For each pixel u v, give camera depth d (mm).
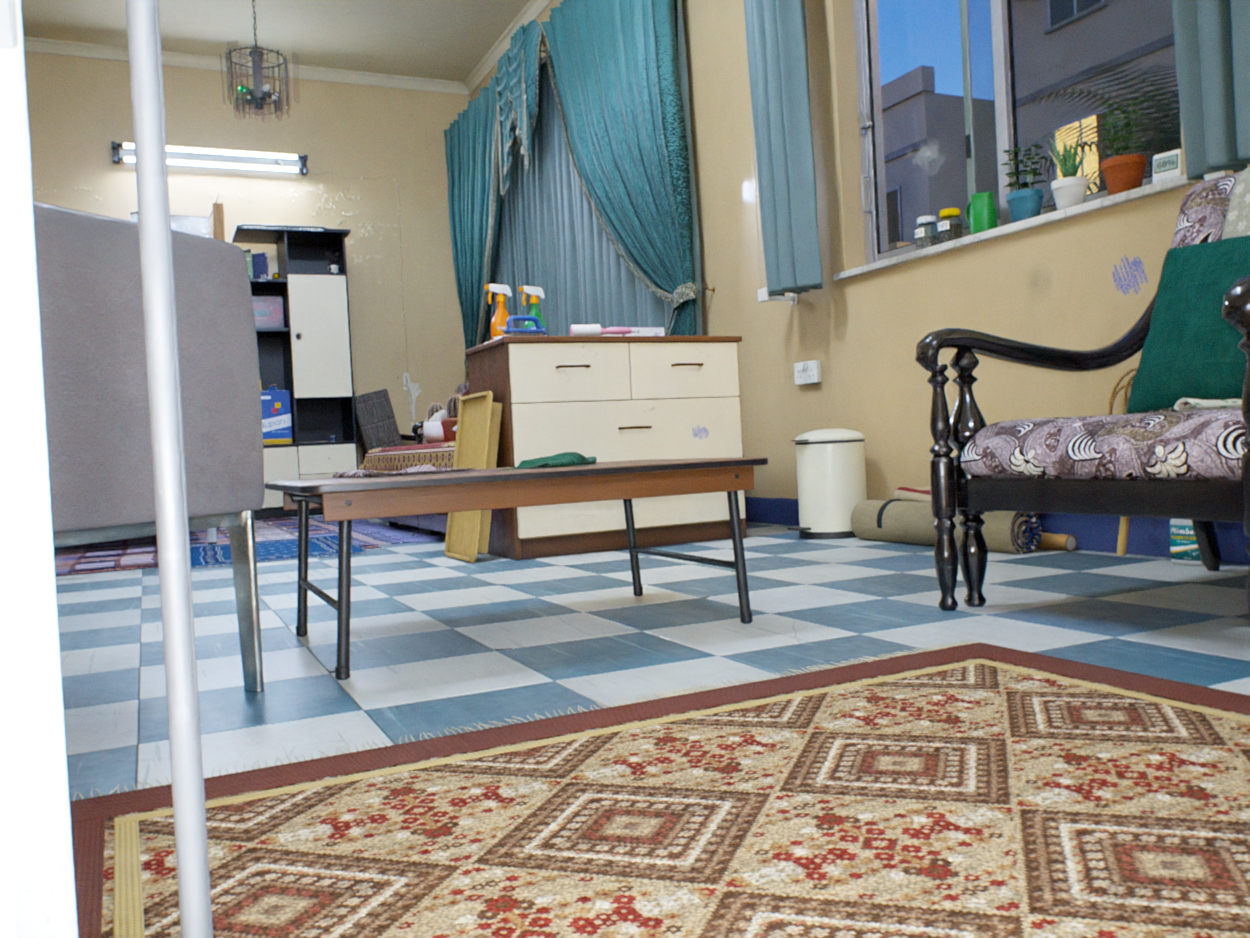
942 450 2066
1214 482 1576
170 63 7061
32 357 369
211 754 1319
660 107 4672
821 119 3974
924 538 3249
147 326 222
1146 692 1369
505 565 3338
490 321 7551
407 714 1473
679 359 3701
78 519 1355
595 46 5248
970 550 2097
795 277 3878
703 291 4870
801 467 3706
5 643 364
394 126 7725
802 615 2121
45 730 370
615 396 3593
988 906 784
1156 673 1486
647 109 4809
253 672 1664
